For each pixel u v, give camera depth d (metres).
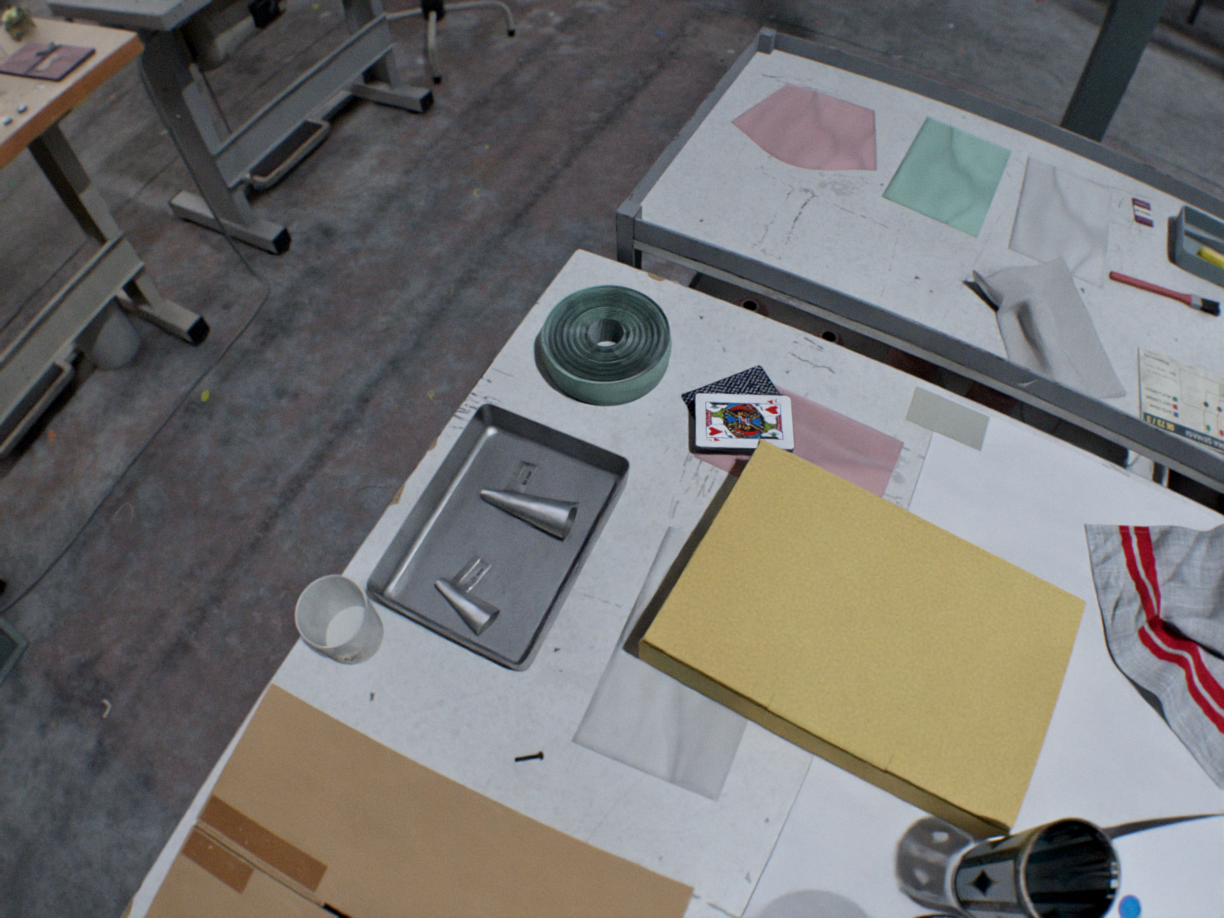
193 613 1.445
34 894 1.140
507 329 1.793
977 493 0.682
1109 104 1.232
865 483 0.692
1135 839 0.465
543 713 0.595
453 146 2.157
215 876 0.412
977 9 2.617
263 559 1.506
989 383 0.730
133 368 1.774
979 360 0.713
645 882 0.416
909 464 0.701
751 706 0.555
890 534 0.612
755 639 0.572
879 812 0.545
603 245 1.926
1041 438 0.711
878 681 0.551
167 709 1.342
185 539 1.530
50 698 1.343
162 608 1.449
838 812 0.547
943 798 0.504
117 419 1.695
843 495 0.631
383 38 2.051
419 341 1.782
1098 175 0.887
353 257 1.934
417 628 0.631
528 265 1.896
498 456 0.711
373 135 2.205
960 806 0.500
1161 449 0.669
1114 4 1.102
